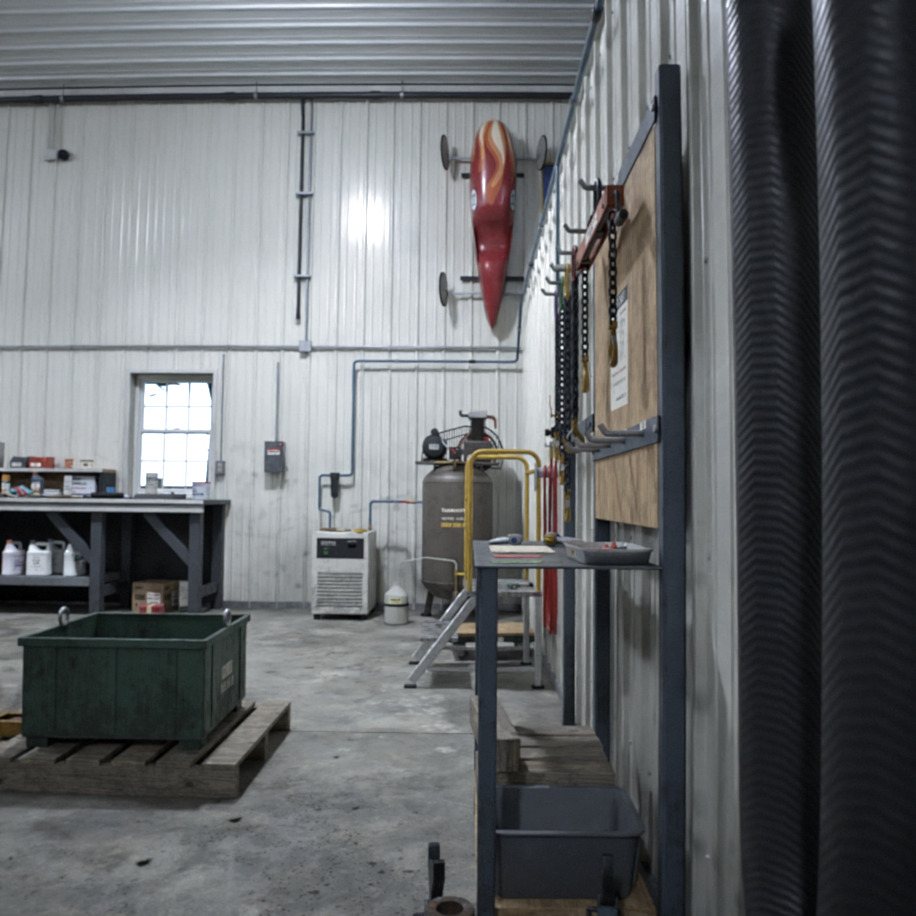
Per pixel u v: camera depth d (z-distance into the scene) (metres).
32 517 7.160
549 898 1.691
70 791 2.624
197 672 2.758
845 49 0.558
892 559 0.530
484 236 7.074
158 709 2.748
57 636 2.994
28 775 2.628
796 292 0.775
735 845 1.330
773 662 0.757
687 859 1.685
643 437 1.820
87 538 7.143
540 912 1.654
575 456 3.404
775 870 0.734
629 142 2.389
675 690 1.632
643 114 2.161
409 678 4.193
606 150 2.693
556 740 2.273
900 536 0.528
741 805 0.785
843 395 0.556
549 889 1.690
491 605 1.651
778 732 0.749
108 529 7.145
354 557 6.469
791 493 0.762
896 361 0.532
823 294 0.582
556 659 4.268
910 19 0.535
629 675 2.327
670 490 1.654
